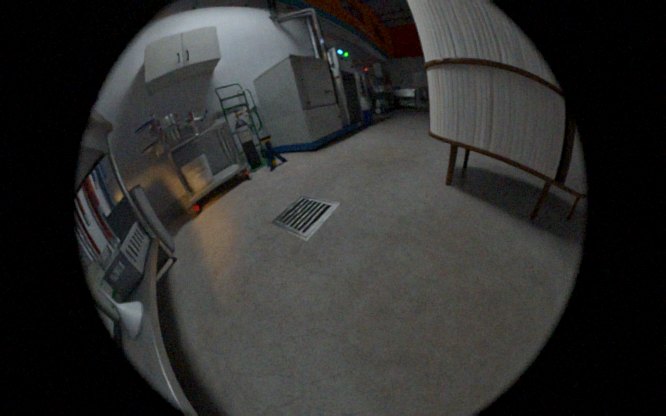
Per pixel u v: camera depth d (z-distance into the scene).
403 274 0.355
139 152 0.558
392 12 3.082
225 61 0.960
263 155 1.703
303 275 0.420
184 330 0.233
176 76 0.546
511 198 0.403
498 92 0.190
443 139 0.494
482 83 0.223
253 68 1.286
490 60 0.134
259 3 0.684
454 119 0.407
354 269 0.406
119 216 0.243
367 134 1.727
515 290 0.154
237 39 0.896
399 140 1.326
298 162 1.305
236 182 1.306
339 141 1.651
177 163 0.961
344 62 1.558
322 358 0.219
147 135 0.590
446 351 0.154
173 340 0.178
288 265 0.459
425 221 0.482
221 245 0.594
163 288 0.372
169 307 0.295
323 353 0.229
